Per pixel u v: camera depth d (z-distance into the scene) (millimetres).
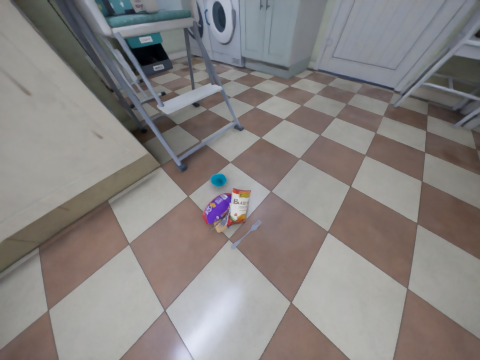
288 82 1394
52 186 404
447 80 1021
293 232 525
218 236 521
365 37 1188
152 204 605
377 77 1296
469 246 472
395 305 388
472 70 912
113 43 1466
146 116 549
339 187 641
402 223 534
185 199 617
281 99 1171
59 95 322
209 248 497
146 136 899
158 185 665
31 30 244
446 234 502
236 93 1256
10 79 257
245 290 423
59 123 347
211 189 647
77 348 341
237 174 697
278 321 379
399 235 507
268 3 1075
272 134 885
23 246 461
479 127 917
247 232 529
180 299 411
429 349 329
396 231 516
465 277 418
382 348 337
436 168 698
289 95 1215
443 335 342
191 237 520
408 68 1125
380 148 795
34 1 436
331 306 394
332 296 408
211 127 943
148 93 1305
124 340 355
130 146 517
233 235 523
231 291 422
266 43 1294
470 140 831
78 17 365
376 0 1014
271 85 1353
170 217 568
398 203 585
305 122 961
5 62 242
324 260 467
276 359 334
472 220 529
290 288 424
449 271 431
